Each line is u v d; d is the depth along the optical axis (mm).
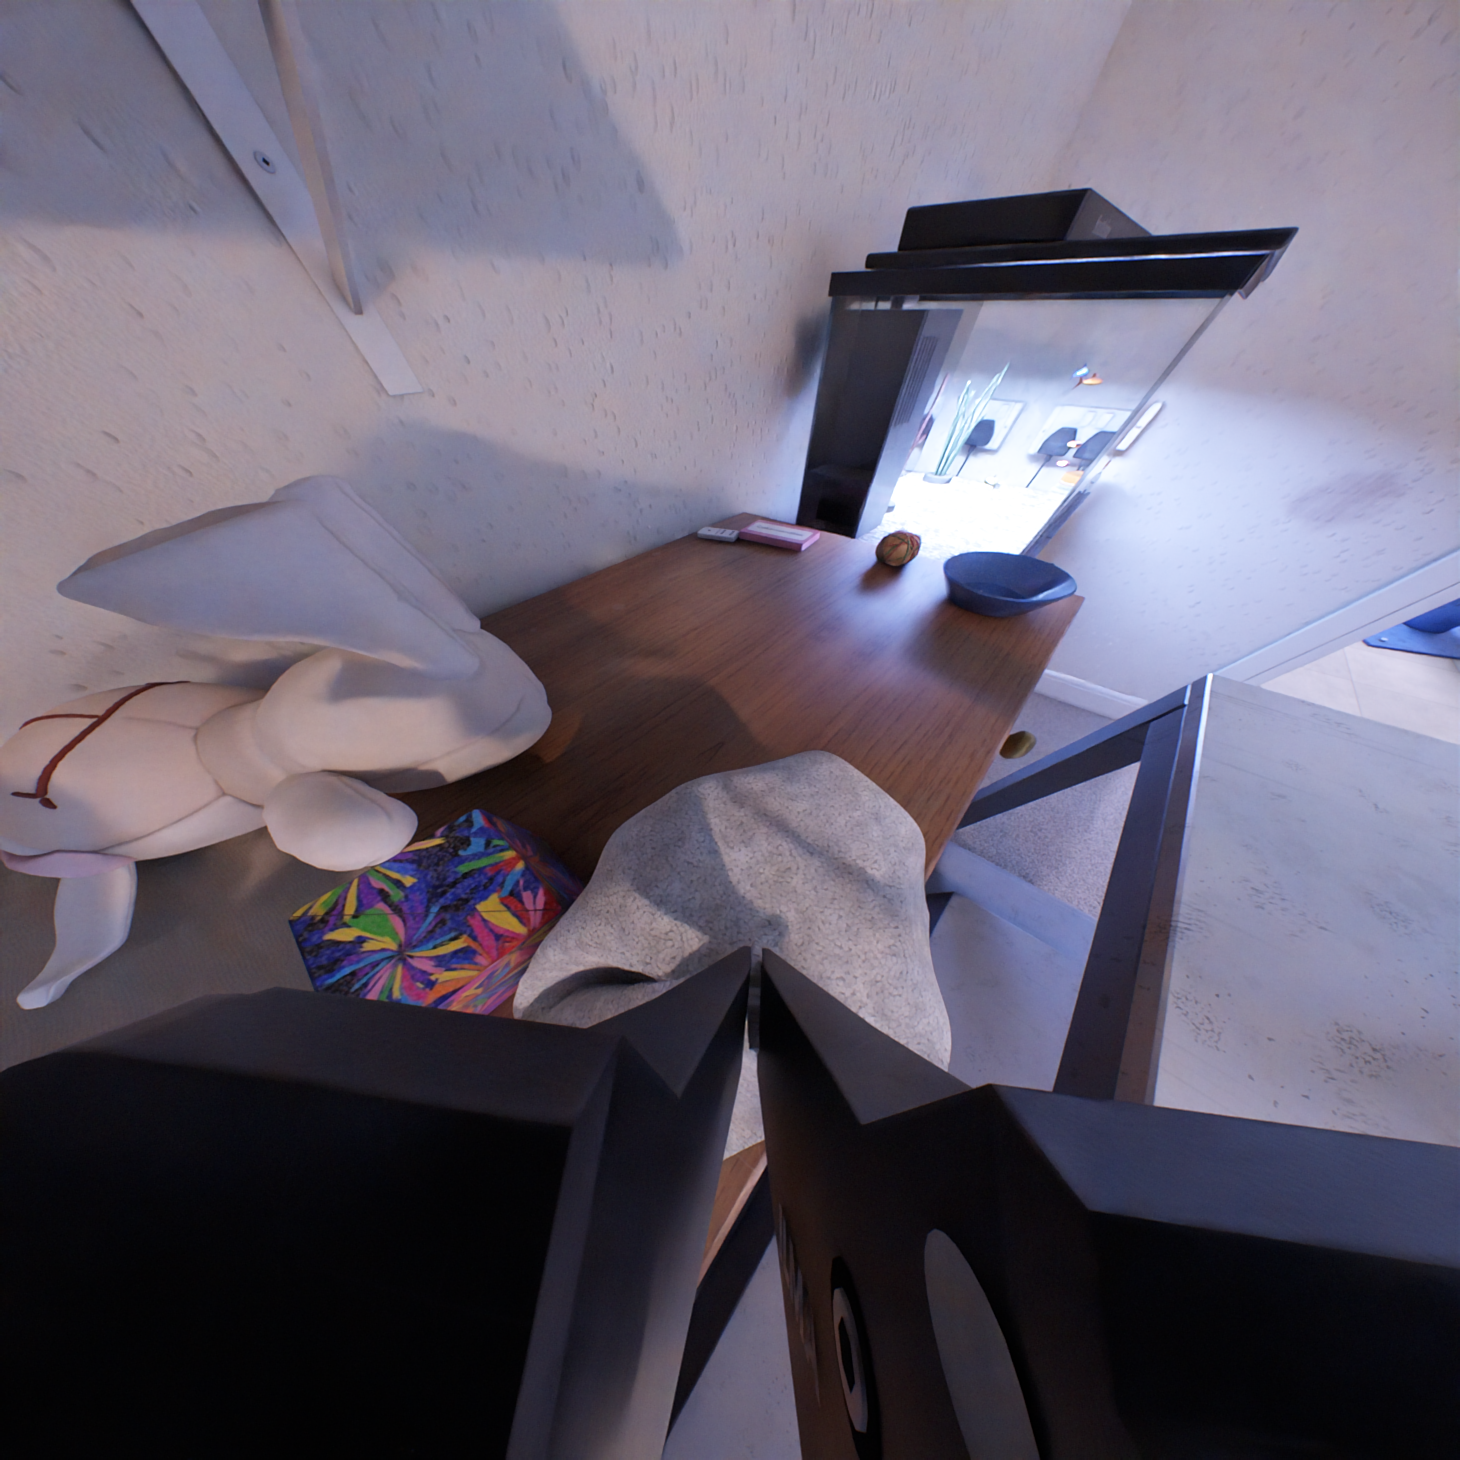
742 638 326
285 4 114
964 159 449
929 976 97
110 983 159
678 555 436
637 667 300
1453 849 200
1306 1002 156
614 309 292
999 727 256
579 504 368
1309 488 685
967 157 451
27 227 143
